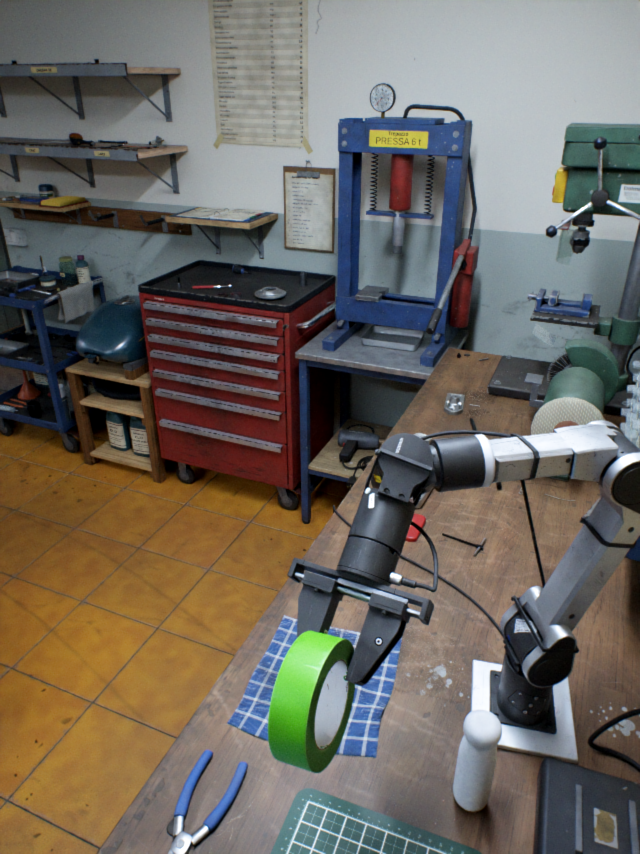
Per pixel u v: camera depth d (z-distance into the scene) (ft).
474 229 8.019
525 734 2.894
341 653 1.953
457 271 6.990
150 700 6.576
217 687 3.154
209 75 8.495
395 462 2.181
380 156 8.082
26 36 9.312
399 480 2.159
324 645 1.894
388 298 8.199
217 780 2.736
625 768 2.782
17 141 9.635
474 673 3.192
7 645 7.216
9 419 11.764
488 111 7.387
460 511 4.439
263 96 8.324
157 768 2.783
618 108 6.886
